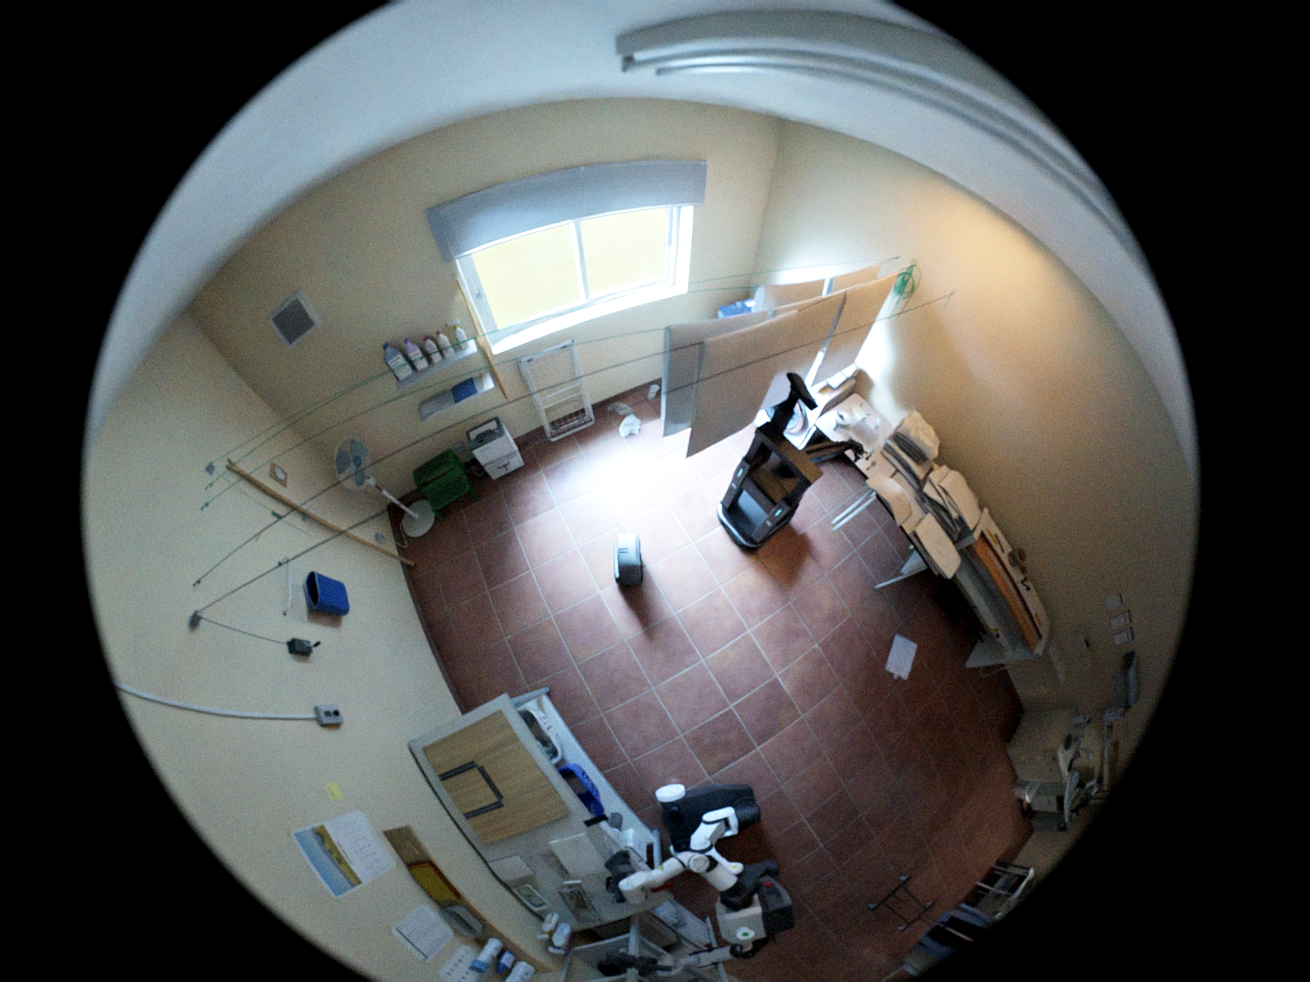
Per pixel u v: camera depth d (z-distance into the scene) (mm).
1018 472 1351
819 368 1975
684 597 2428
